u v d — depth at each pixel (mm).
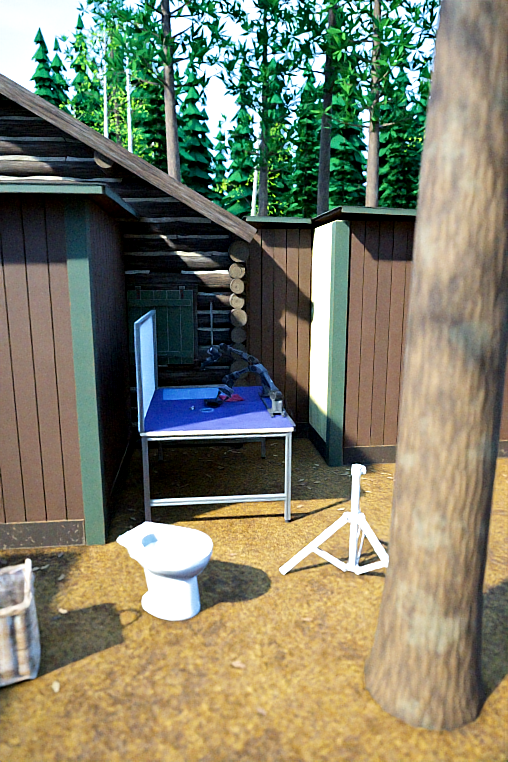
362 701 2278
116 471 4389
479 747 2045
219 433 3755
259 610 2913
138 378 3615
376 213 4512
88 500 3552
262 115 14765
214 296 5524
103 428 3783
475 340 1934
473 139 1829
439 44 1904
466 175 1855
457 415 1984
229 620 2827
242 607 2939
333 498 4398
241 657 2548
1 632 2292
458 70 1832
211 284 5454
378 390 5062
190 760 1994
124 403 5040
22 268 3230
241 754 2020
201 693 2324
